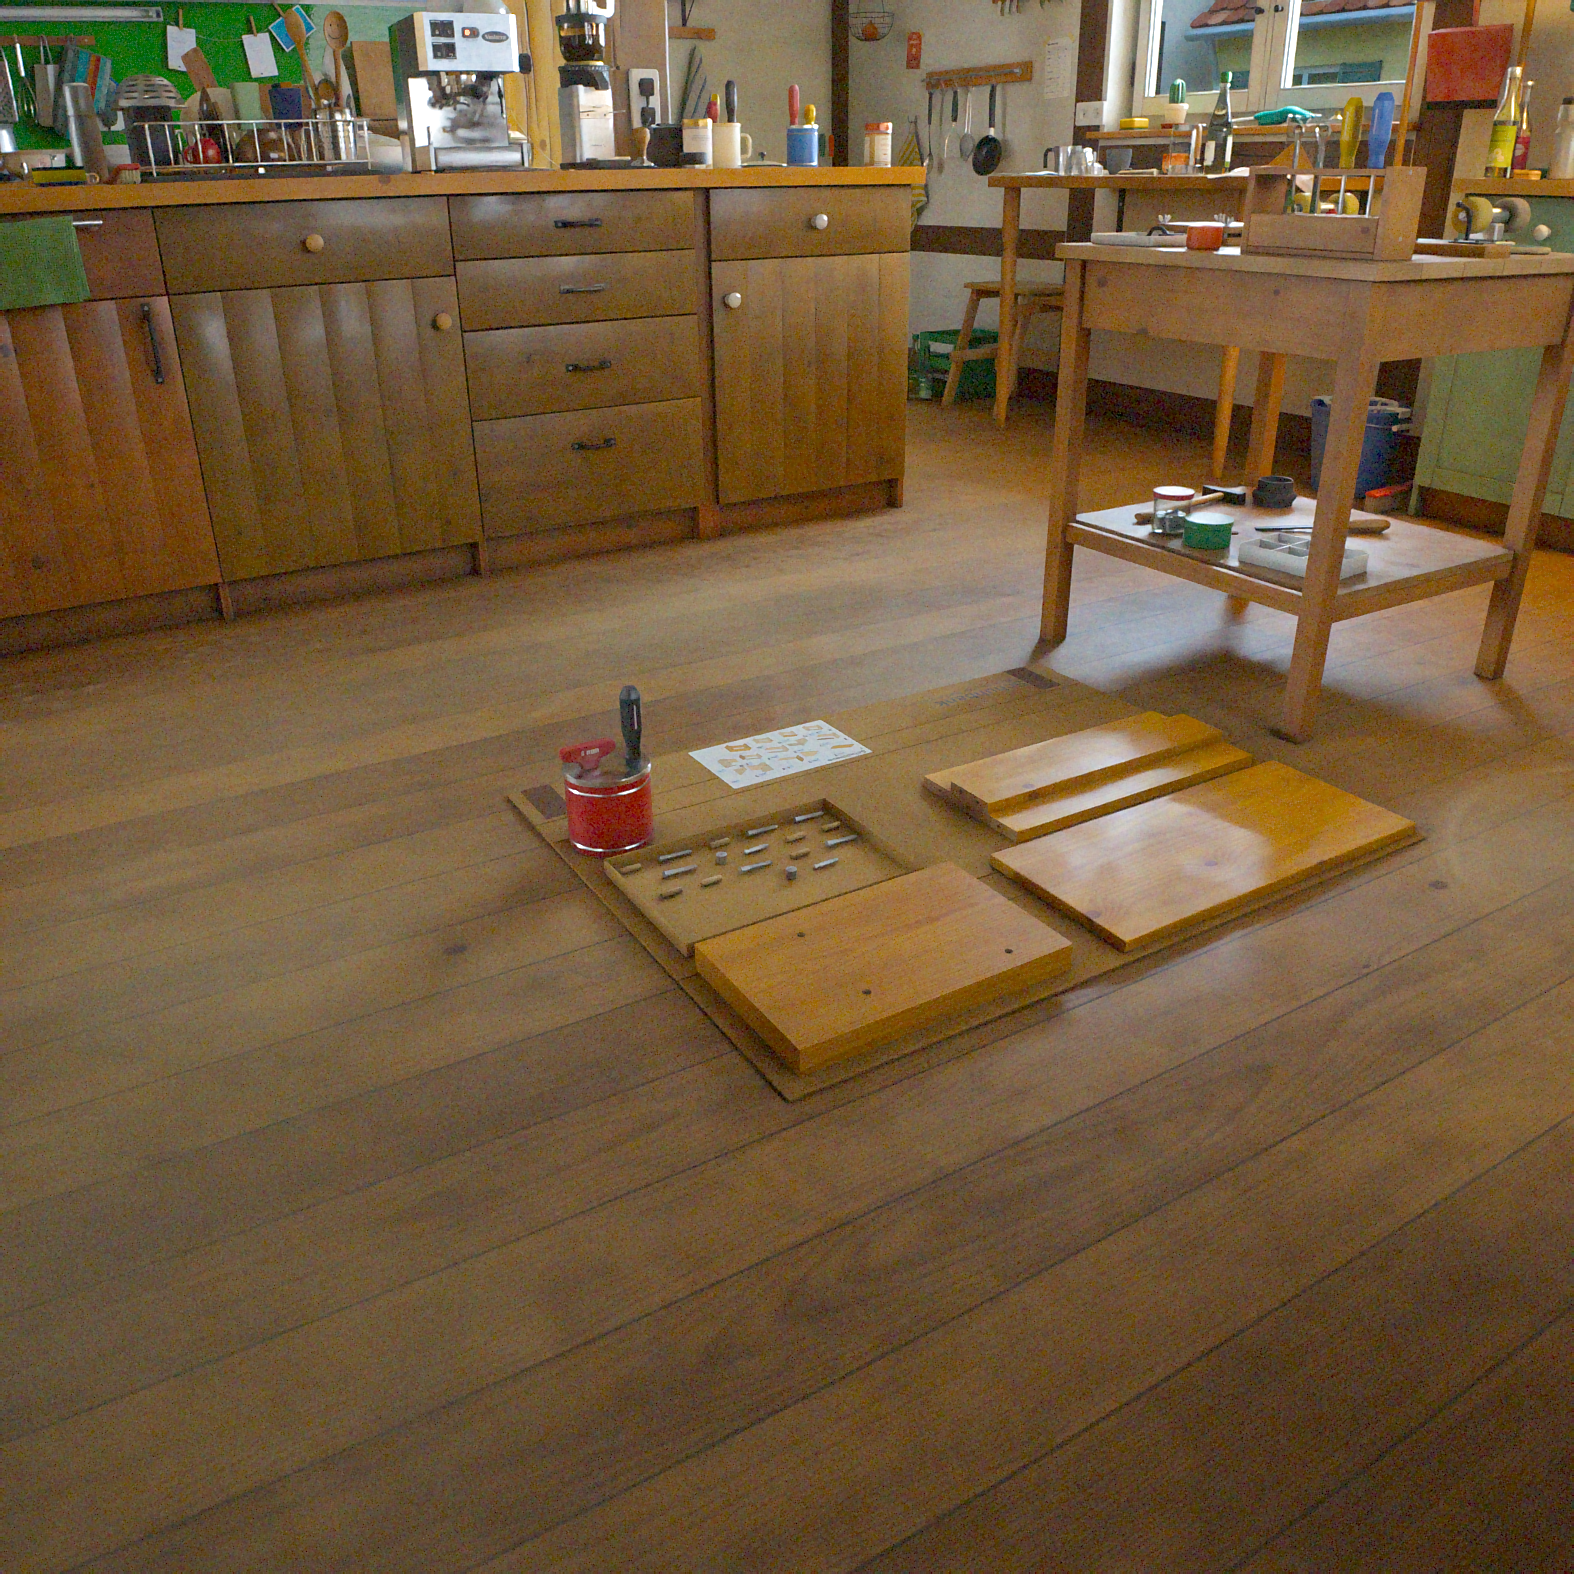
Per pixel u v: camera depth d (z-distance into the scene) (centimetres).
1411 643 256.1
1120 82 464.9
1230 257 197.6
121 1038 142.4
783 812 186.5
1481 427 327.1
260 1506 90.8
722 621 273.6
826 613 277.5
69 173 274.1
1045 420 491.6
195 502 266.4
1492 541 327.2
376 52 492.9
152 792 200.8
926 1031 141.2
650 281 300.1
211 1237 115.0
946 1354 102.8
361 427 278.4
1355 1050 137.5
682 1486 92.4
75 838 186.8
